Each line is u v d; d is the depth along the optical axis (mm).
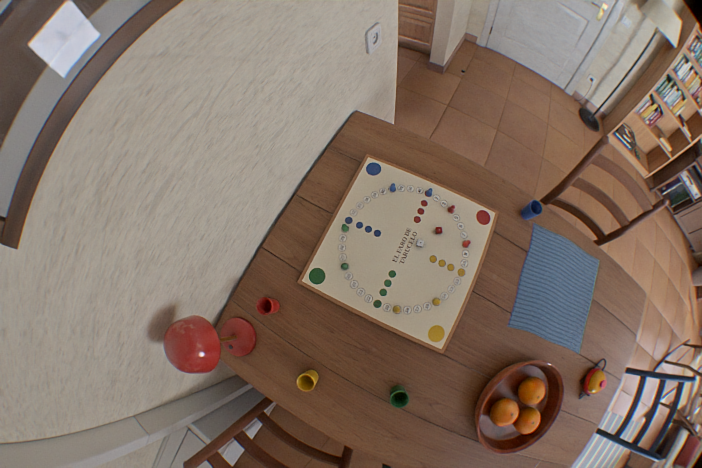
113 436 300
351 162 699
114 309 310
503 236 593
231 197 486
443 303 566
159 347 458
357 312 589
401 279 594
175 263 420
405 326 566
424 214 623
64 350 211
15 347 111
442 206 622
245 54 315
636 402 415
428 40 1536
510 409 420
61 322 204
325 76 530
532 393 418
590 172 1302
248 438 575
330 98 606
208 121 337
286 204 709
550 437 418
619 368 413
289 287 637
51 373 179
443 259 591
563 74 1364
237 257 614
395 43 723
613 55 779
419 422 510
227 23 248
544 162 1378
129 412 397
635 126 1065
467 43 1737
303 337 602
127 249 303
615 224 1179
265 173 548
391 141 700
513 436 444
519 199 608
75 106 131
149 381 454
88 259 238
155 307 409
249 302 641
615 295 482
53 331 189
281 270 651
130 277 327
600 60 932
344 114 721
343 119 734
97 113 172
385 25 597
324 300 618
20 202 106
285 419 1225
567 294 523
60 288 198
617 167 443
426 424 506
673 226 992
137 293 353
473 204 612
